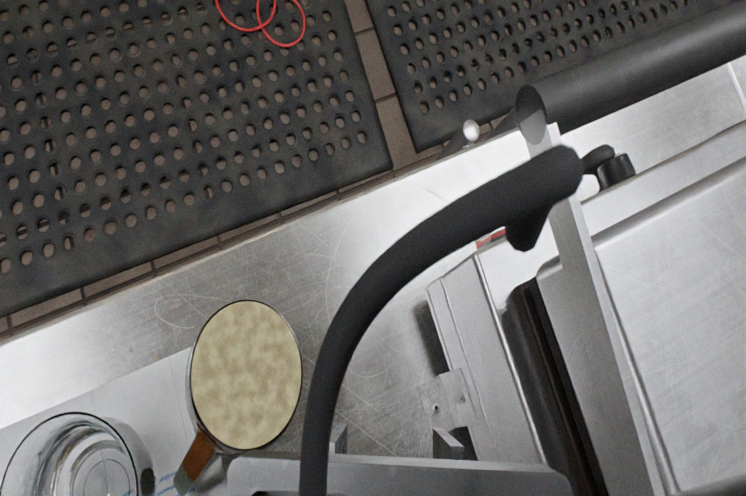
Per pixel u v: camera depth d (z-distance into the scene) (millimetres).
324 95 1563
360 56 1611
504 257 432
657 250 347
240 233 1448
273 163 1493
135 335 485
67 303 1335
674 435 323
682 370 333
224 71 1522
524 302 415
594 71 341
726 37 368
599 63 345
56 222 1358
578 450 397
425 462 182
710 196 364
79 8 1484
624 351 330
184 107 1496
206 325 416
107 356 477
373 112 1581
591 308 329
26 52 1432
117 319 485
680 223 355
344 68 1593
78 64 1463
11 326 1305
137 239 1385
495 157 589
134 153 1429
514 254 434
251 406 410
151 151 1438
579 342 361
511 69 1711
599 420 359
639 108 637
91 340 478
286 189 1484
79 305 1340
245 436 404
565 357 377
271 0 1595
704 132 648
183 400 480
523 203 78
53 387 465
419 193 564
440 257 89
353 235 541
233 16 1562
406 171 1574
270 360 419
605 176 494
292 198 1482
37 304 1322
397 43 1643
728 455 327
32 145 1386
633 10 1837
